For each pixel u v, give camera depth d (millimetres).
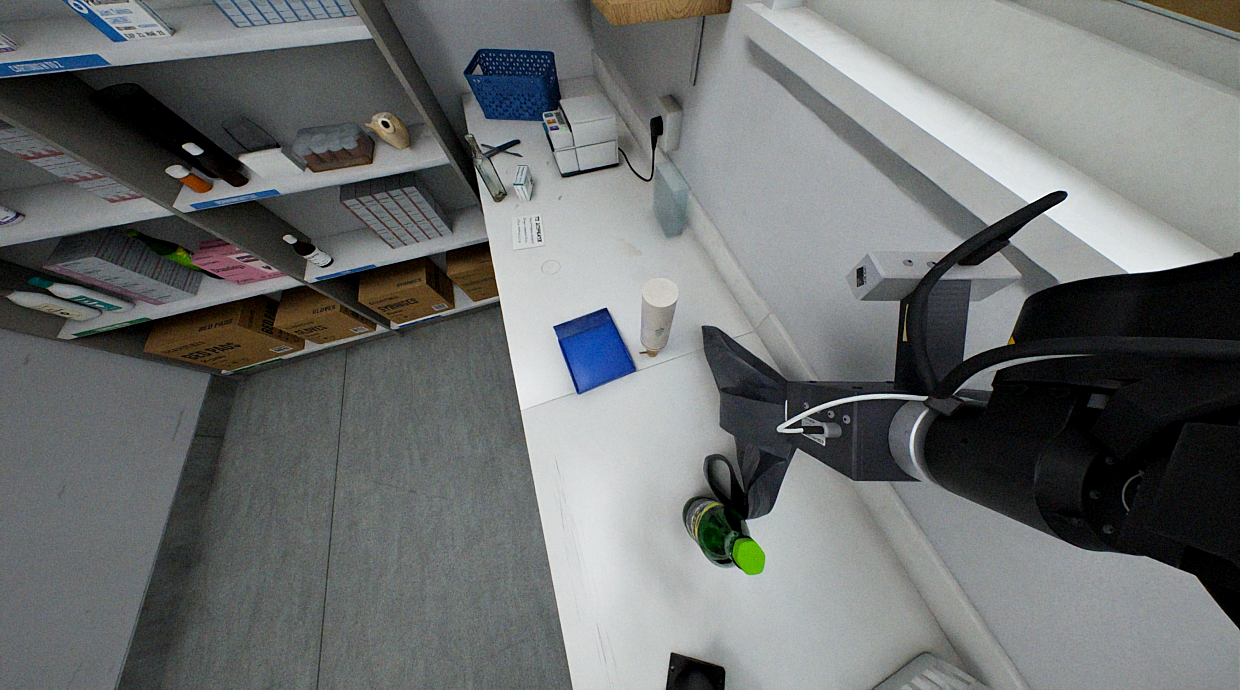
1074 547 243
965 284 163
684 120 606
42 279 888
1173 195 182
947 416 146
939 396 144
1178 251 175
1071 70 201
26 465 885
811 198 376
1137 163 189
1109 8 188
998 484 119
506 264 652
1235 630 183
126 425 1087
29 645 808
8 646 783
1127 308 103
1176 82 170
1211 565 76
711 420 504
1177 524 73
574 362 539
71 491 941
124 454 1062
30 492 878
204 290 1079
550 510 438
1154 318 97
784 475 464
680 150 664
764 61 376
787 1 342
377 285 1337
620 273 648
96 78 714
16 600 811
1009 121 233
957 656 373
